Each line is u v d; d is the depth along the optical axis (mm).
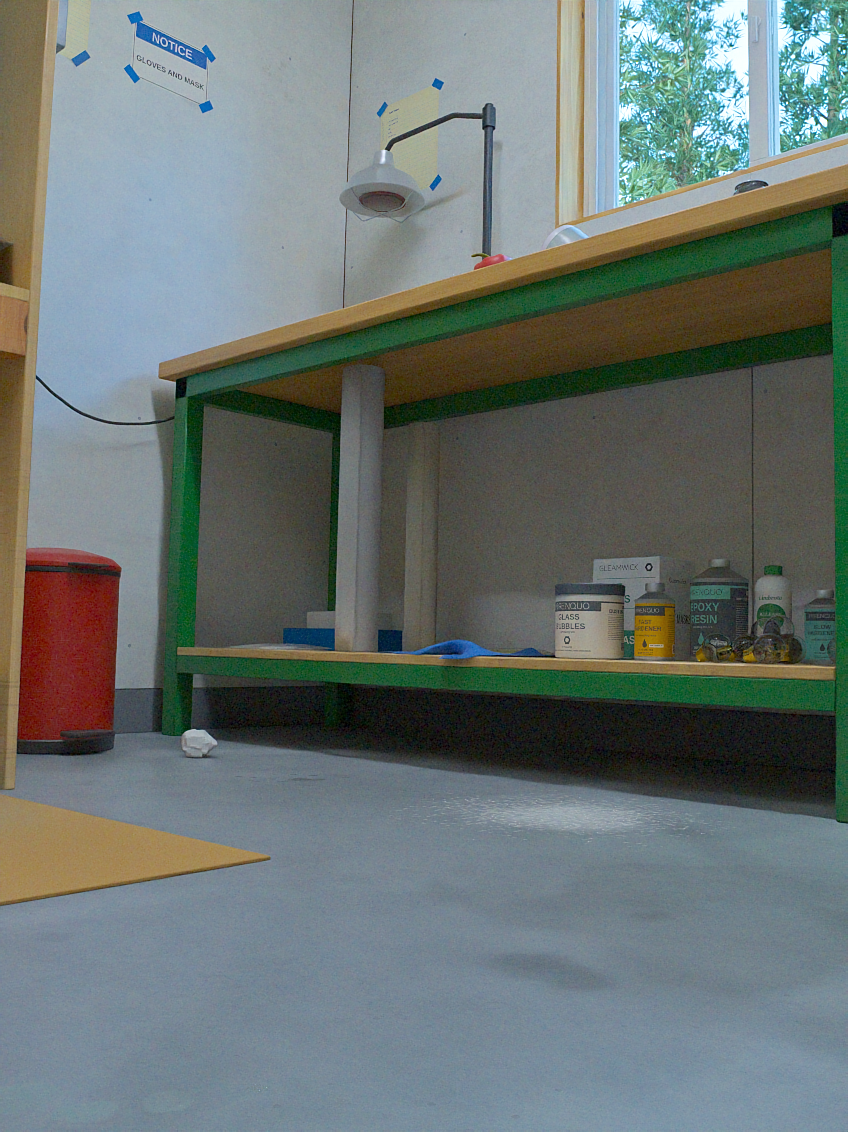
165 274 2558
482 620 2556
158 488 2524
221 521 2654
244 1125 474
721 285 1765
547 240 2067
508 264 1775
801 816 1414
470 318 1866
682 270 1582
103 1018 604
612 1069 548
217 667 2295
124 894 901
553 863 1076
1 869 965
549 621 2421
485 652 1818
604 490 2344
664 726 2201
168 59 2581
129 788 1542
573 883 986
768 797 1595
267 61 2811
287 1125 475
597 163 2541
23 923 800
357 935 793
